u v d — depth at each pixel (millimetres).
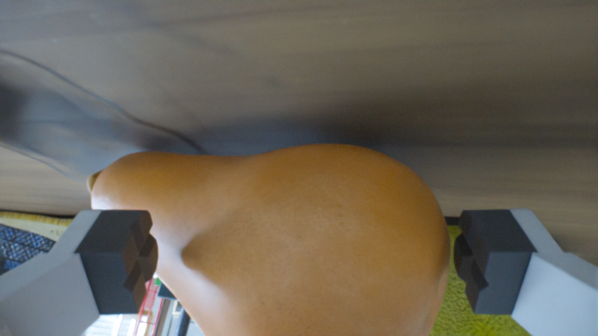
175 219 112
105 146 163
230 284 90
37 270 83
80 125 144
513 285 92
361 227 86
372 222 87
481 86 92
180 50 98
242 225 92
